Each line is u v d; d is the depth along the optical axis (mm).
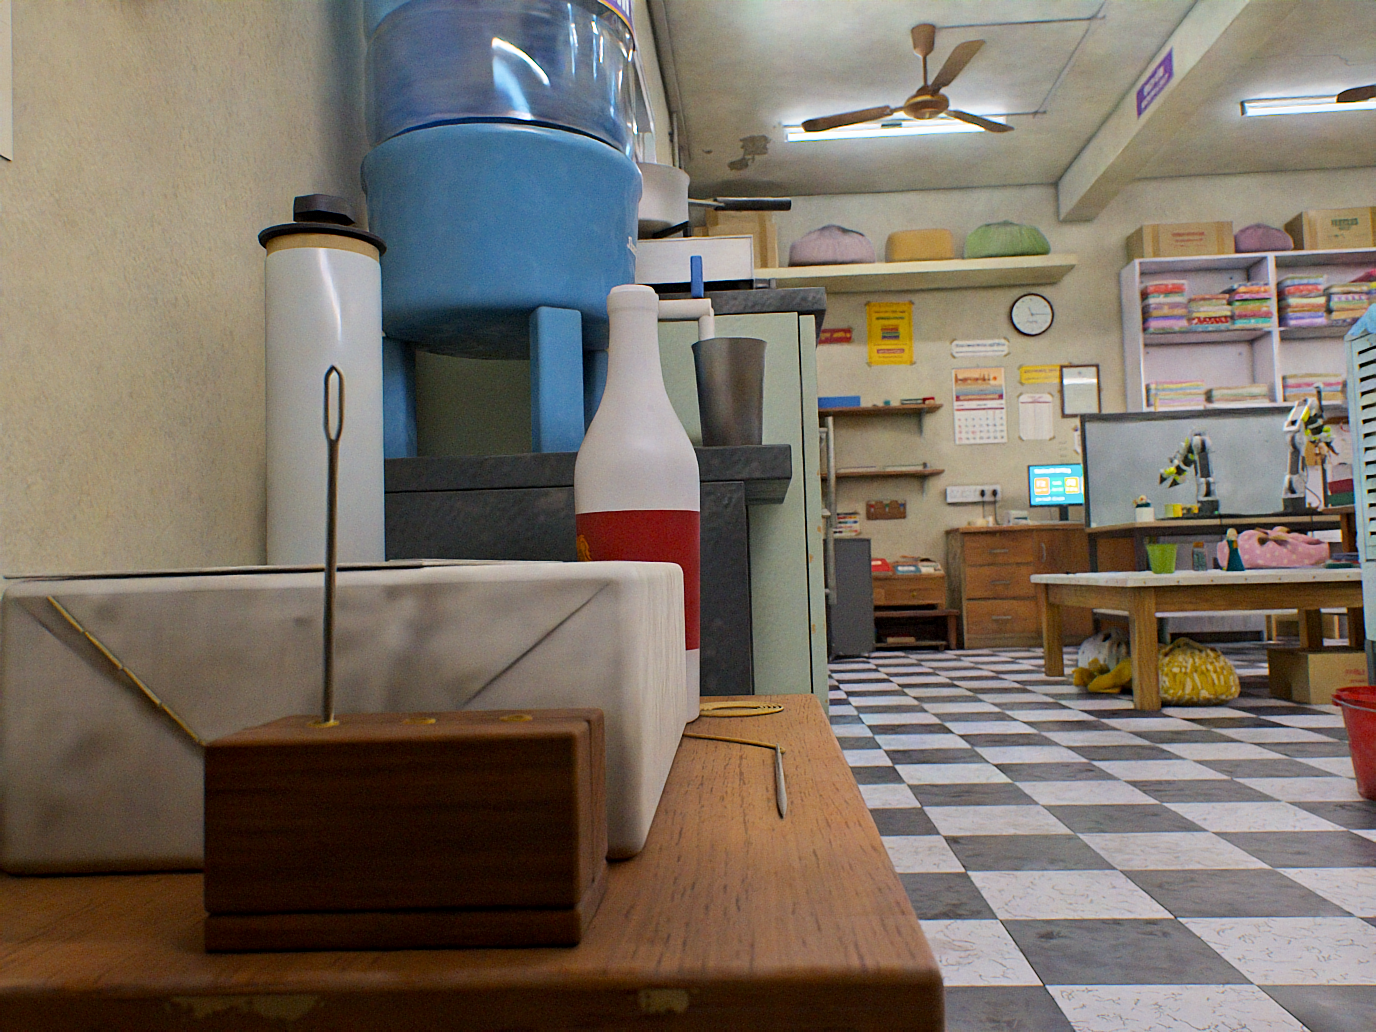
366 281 763
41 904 337
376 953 282
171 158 784
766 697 818
